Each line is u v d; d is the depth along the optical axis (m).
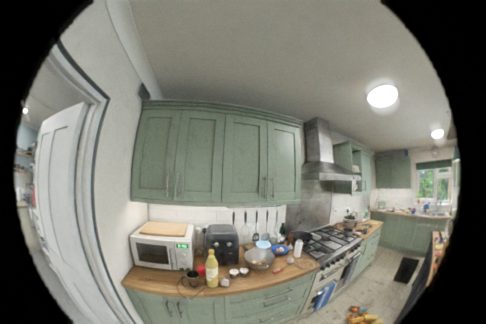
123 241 0.577
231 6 0.280
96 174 0.402
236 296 0.597
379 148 1.833
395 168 1.572
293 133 1.093
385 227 1.528
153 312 0.447
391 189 1.779
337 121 1.280
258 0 0.238
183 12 0.281
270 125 1.028
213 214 1.174
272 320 0.654
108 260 0.384
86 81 0.213
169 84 0.852
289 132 1.082
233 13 0.322
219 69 0.743
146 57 0.516
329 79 0.678
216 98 1.120
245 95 1.064
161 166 0.813
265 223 1.296
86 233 0.303
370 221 1.384
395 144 1.366
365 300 0.565
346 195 1.690
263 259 0.880
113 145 0.527
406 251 0.785
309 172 1.074
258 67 0.712
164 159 0.821
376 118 0.923
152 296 0.467
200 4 0.253
